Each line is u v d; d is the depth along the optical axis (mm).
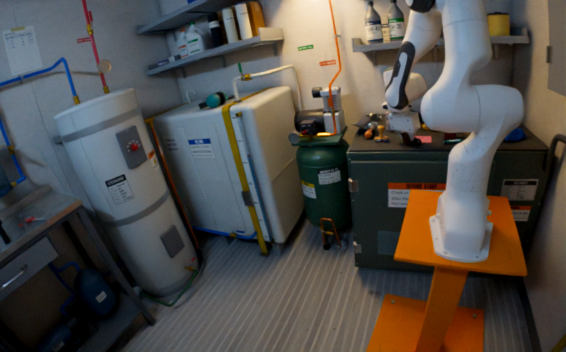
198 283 1620
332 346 1077
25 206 1072
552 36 553
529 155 817
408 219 732
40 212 952
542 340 664
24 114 1079
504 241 543
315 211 1632
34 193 1125
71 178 1364
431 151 1008
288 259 1700
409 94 852
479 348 833
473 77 1287
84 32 1365
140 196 1310
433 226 663
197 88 2127
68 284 1280
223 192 1681
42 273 1137
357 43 1360
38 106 1153
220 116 1424
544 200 864
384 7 1332
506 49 1131
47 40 1148
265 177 1489
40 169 1180
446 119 516
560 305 612
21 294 994
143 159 1307
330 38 1543
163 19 1577
